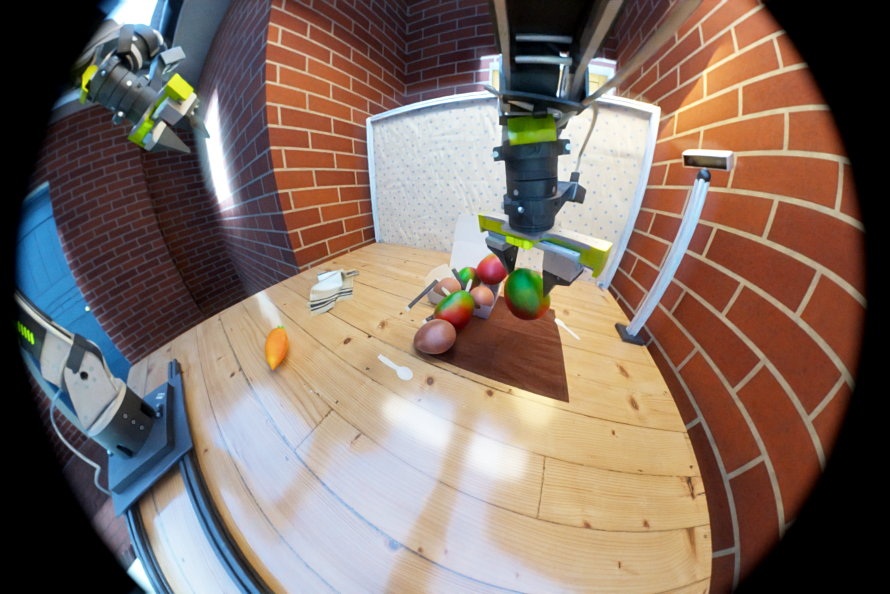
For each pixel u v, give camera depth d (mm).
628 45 250
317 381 232
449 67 677
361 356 285
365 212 866
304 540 67
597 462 132
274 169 421
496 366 276
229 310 351
